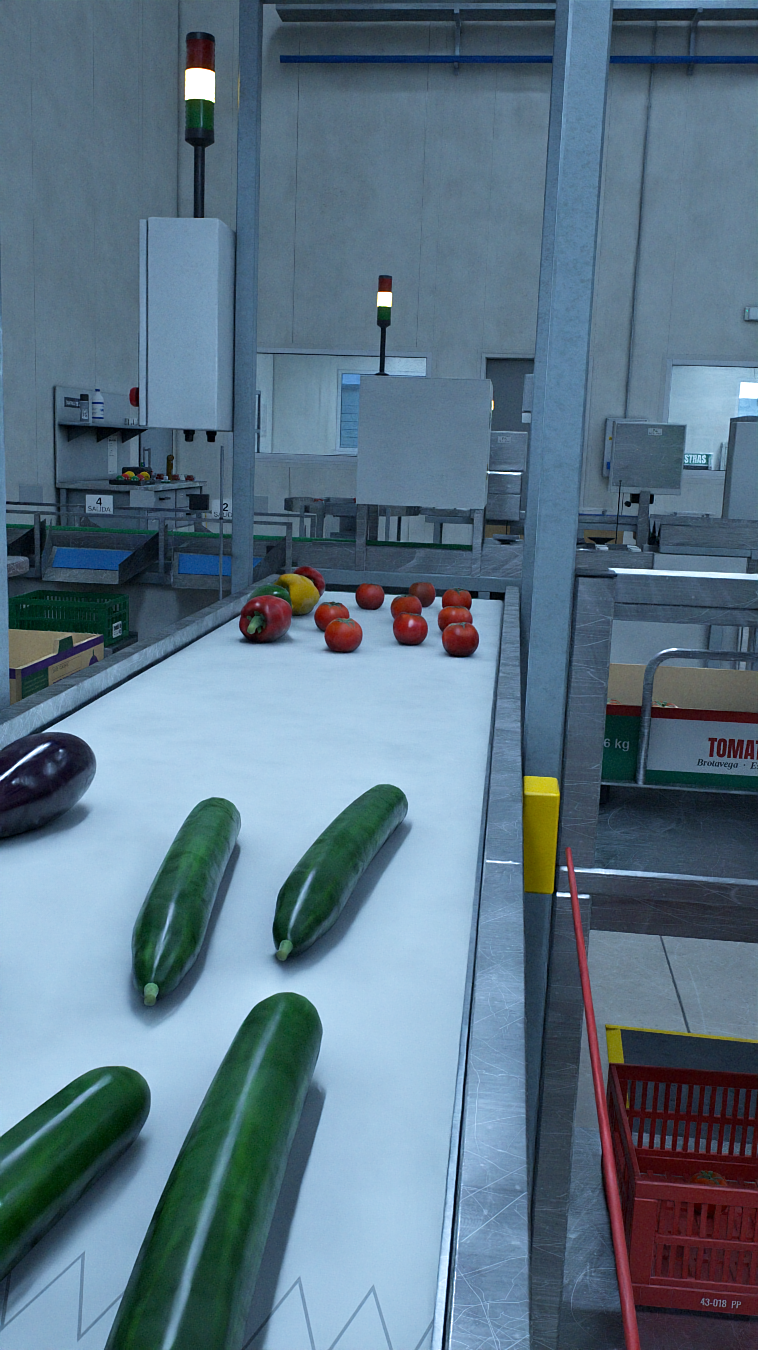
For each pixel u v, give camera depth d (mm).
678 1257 1616
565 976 1278
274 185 10731
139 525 8381
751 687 1732
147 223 2302
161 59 10157
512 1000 660
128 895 870
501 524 7625
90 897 863
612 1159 613
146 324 2333
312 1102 605
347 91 10513
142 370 2349
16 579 5333
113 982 730
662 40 10138
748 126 10179
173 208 10746
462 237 10619
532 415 2399
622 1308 508
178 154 10782
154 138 10094
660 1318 1514
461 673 1782
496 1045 609
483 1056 598
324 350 10942
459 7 9962
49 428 8196
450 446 4933
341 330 10891
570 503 1188
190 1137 507
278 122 10629
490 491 7507
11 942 782
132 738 1324
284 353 11013
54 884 886
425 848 996
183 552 5412
